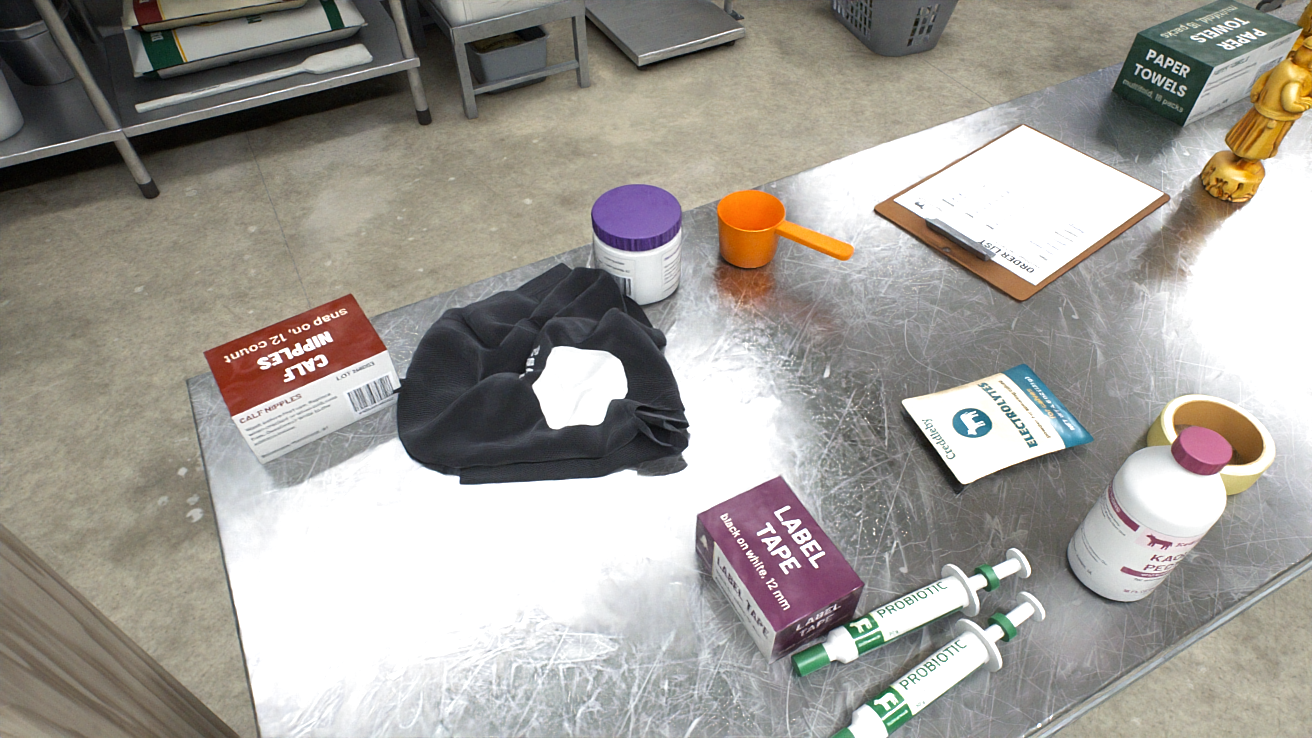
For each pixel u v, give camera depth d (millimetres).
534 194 2609
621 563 741
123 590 1720
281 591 727
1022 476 798
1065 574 729
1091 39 3226
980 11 3395
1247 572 729
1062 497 782
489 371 858
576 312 912
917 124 2848
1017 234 1033
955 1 3043
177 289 2331
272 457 819
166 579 1735
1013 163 1134
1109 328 929
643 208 921
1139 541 648
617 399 830
